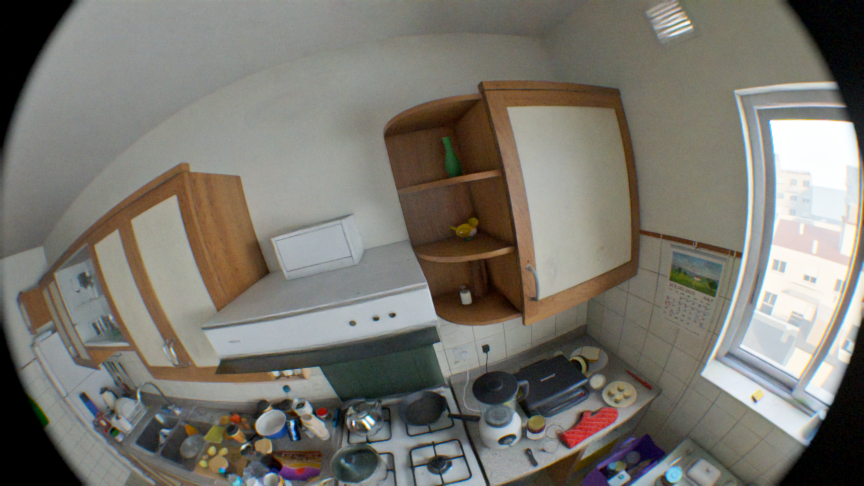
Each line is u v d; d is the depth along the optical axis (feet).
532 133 1.962
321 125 2.574
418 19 2.117
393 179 2.859
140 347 1.617
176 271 1.630
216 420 2.646
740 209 1.051
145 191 1.373
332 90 2.498
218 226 1.934
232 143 2.385
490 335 3.549
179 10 0.630
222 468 1.361
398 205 2.932
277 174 2.597
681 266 1.860
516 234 2.100
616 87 2.033
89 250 1.200
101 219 1.219
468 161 2.733
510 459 1.970
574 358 3.036
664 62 1.268
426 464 2.063
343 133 2.644
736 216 1.107
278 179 2.612
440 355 3.475
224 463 1.569
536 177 2.049
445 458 2.201
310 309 1.469
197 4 0.703
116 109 1.051
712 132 1.133
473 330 3.477
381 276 1.836
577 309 3.797
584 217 2.225
